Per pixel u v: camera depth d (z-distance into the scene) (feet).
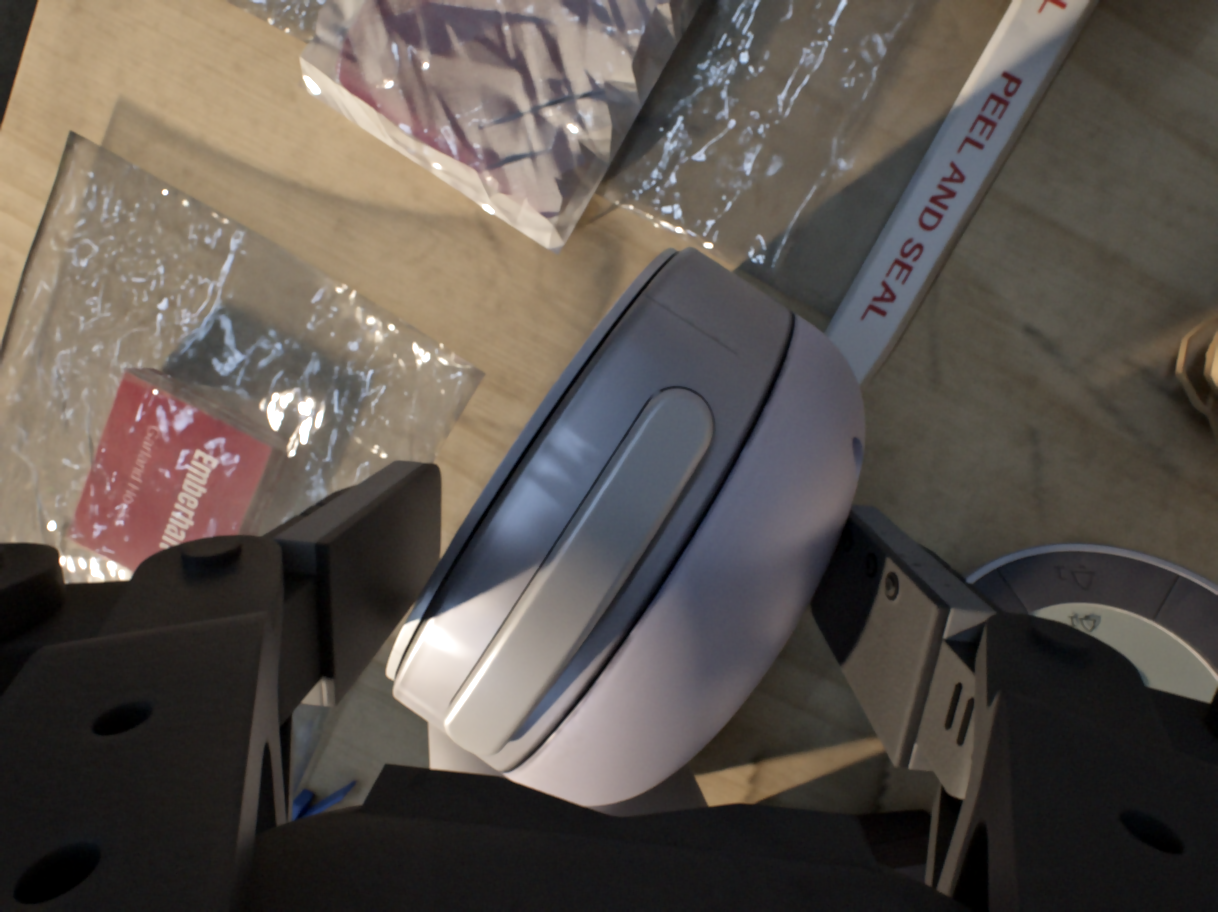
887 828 0.640
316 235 0.636
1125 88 0.552
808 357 0.297
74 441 0.694
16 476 0.707
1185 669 0.431
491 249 0.622
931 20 0.558
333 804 0.697
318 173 0.626
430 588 0.263
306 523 0.225
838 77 0.571
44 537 0.716
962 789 0.189
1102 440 0.598
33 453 0.701
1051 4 0.540
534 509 0.242
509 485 0.245
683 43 0.579
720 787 0.688
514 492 0.243
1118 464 0.600
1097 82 0.554
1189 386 0.558
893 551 0.250
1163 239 0.568
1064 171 0.566
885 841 0.617
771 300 0.343
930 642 0.208
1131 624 0.450
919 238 0.577
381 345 0.647
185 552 0.177
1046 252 0.578
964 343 0.596
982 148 0.562
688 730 0.253
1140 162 0.560
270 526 0.689
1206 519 0.601
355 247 0.634
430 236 0.626
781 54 0.573
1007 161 0.569
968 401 0.604
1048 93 0.558
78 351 0.678
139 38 0.622
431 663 0.271
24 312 0.676
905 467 0.618
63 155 0.647
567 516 0.241
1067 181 0.568
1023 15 0.543
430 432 0.656
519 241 0.619
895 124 0.573
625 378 0.255
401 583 0.284
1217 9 0.537
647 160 0.597
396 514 0.269
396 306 0.639
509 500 0.243
